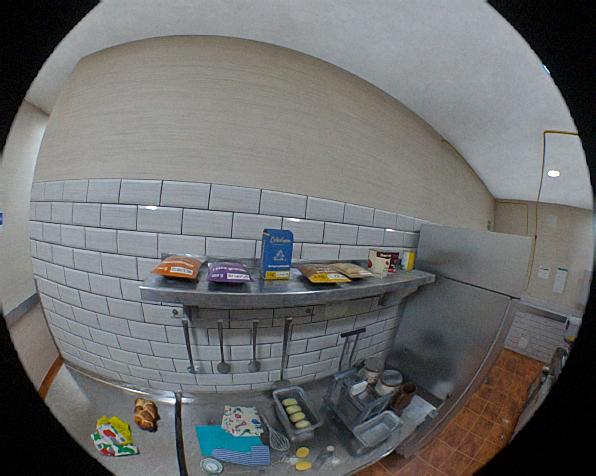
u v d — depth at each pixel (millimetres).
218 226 741
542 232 1268
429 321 948
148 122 572
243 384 853
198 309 733
